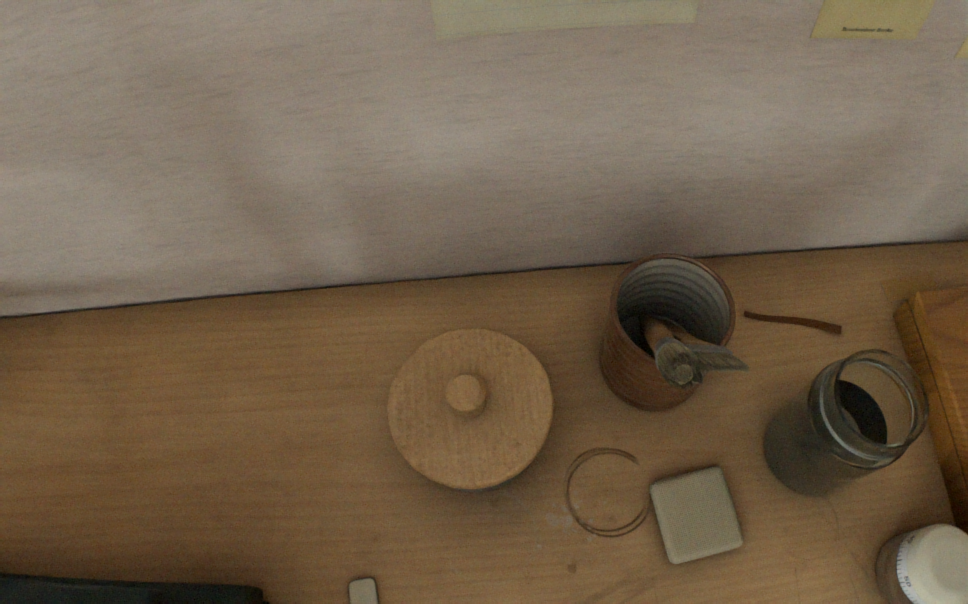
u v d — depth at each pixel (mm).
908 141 429
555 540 466
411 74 367
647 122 412
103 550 483
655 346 395
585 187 474
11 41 309
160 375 554
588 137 424
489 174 456
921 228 539
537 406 437
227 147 411
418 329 556
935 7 319
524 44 351
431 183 462
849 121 411
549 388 443
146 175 428
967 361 453
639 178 466
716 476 462
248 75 357
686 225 525
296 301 578
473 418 435
